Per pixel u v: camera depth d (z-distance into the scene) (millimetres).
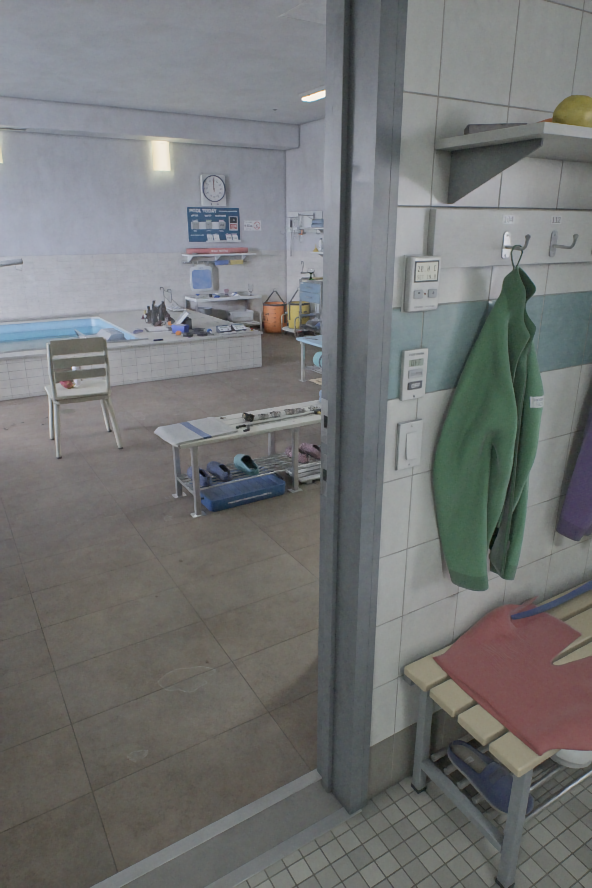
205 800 1750
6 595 2724
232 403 5675
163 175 8427
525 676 1576
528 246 1403
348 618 1515
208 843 1628
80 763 1871
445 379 1414
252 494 3614
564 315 1574
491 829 1533
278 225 9551
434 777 1684
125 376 6329
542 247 1429
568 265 1524
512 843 1453
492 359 1387
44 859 1587
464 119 1225
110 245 8331
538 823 1682
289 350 8098
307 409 3895
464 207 1293
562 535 1883
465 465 1445
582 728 1406
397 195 1179
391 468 1406
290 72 5816
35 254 7882
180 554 3063
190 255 8638
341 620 1547
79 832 1658
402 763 1788
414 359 1331
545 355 1581
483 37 1191
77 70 5732
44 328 7965
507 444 1387
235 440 4693
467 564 1525
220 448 4525
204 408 5520
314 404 4007
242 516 3464
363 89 1123
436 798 1755
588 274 1576
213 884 1524
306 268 9317
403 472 1431
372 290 1214
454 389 1439
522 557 1802
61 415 5329
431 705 1672
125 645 2398
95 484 3896
